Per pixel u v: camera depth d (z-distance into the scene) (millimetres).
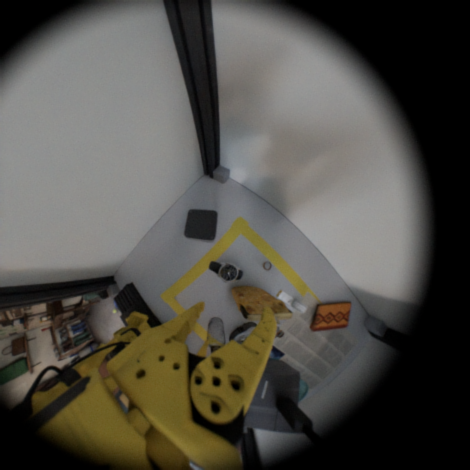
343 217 57
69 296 146
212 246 233
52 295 103
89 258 185
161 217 300
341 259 78
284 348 97
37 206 58
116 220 188
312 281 122
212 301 200
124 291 249
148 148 130
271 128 77
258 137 105
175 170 207
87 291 195
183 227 269
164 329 52
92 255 189
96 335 1183
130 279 286
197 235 229
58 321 637
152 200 227
